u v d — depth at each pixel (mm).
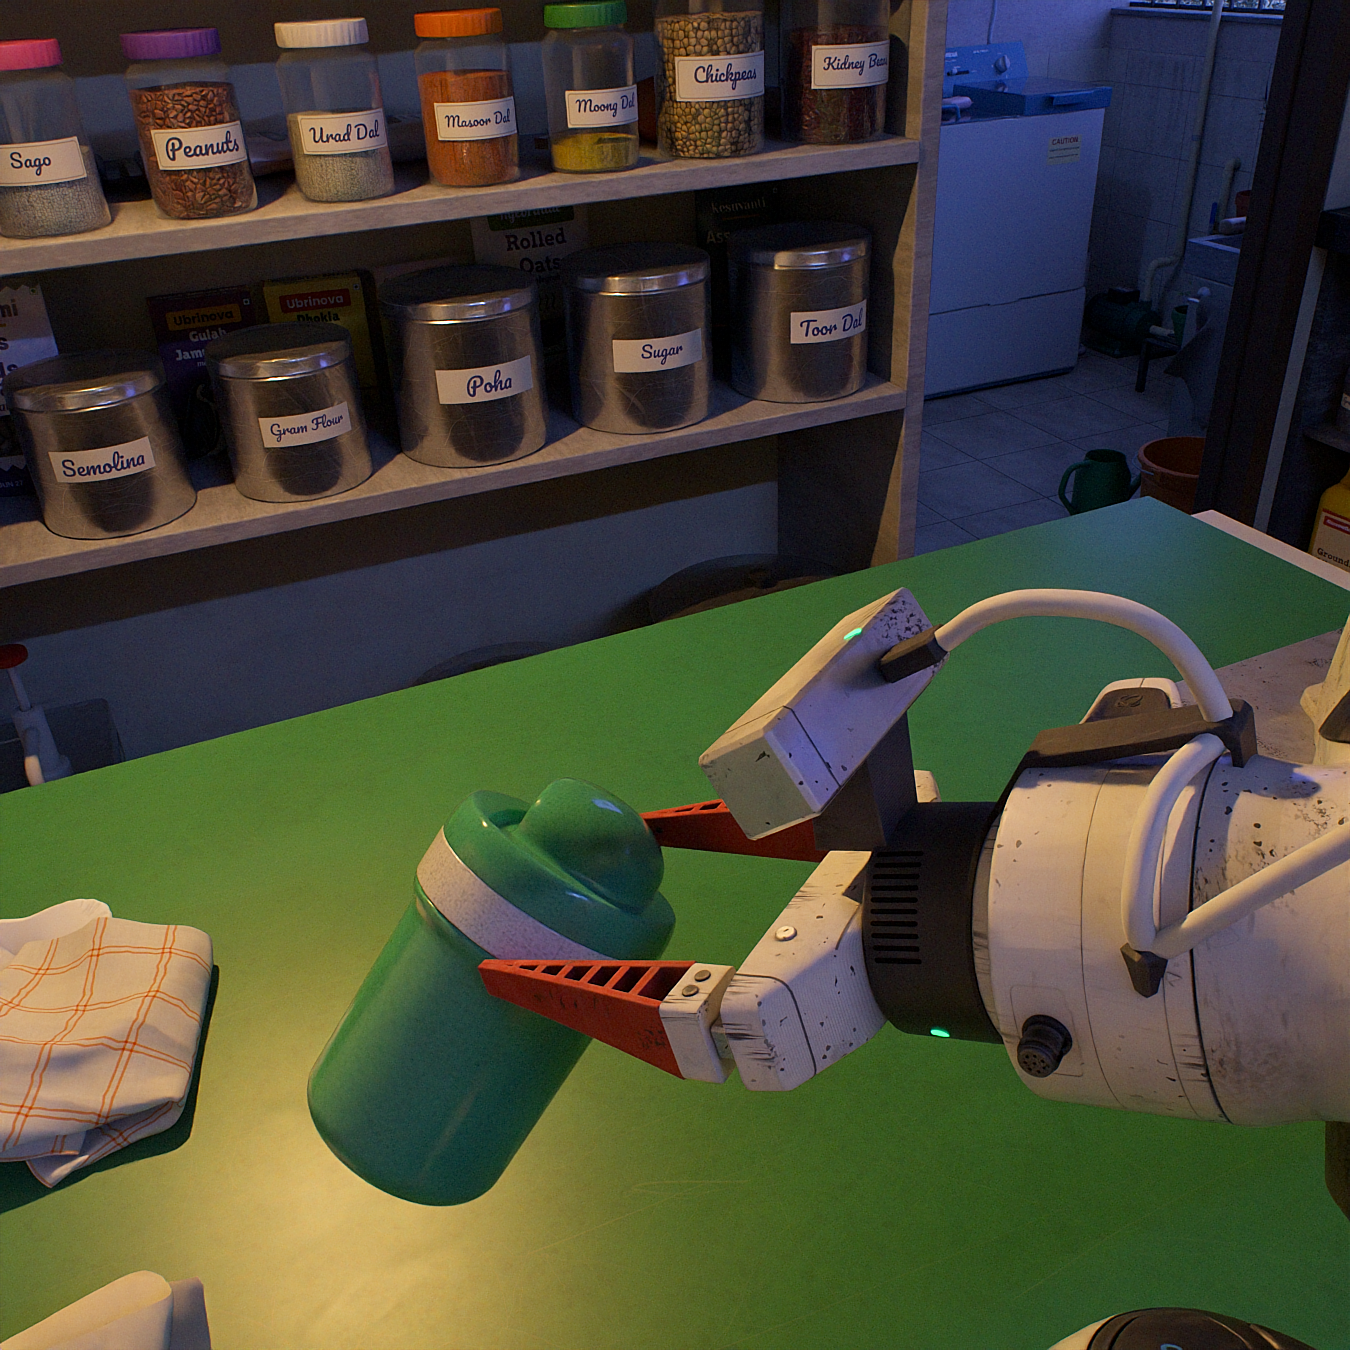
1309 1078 266
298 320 1578
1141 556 1104
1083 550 1118
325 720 926
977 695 921
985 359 3947
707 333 1519
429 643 1921
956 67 3899
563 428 1556
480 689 955
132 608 1712
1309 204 2232
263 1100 626
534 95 1619
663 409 1512
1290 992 261
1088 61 4218
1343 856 248
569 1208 567
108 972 658
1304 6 2120
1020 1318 515
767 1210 563
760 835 309
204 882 773
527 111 1625
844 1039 327
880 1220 556
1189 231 4100
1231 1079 272
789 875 757
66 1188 587
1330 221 2238
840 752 309
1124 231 4362
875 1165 580
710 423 1551
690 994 329
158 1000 643
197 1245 559
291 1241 558
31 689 1706
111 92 1432
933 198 1520
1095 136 3731
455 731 906
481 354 1389
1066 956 284
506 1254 549
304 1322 526
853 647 330
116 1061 609
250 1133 610
